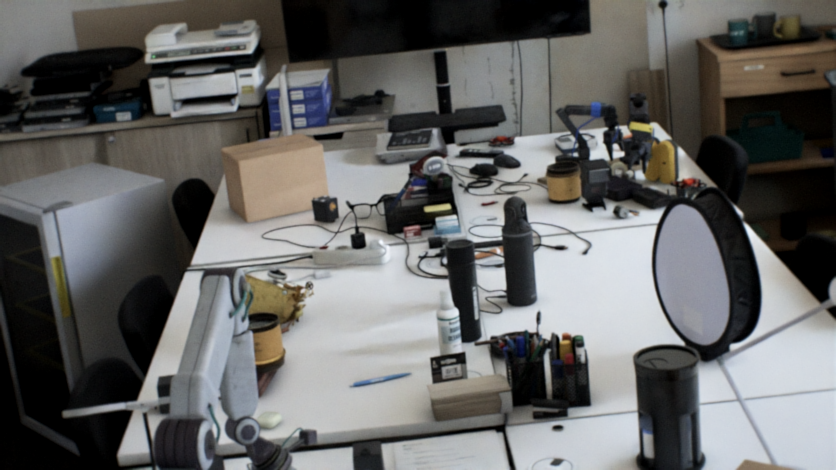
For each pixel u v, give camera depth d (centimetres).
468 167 473.8
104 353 446.4
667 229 299.3
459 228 395.0
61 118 527.4
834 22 569.3
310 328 338.0
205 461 198.8
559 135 504.5
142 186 445.6
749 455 257.1
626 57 572.8
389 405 290.1
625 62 573.3
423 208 412.9
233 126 530.8
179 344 336.4
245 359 224.0
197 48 527.3
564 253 378.3
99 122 531.6
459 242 315.0
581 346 280.1
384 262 379.6
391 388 298.4
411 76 574.4
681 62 577.2
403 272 371.4
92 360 443.8
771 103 580.8
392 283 363.8
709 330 292.7
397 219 401.0
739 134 564.7
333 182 465.5
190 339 208.9
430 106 577.5
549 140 498.9
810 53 534.0
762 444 240.7
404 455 271.9
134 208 445.0
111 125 529.0
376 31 531.7
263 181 426.8
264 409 294.4
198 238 432.5
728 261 283.3
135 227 446.4
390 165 479.8
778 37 555.2
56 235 427.7
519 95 576.6
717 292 286.7
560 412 279.8
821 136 585.5
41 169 537.6
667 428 249.2
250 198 426.5
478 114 542.2
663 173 429.0
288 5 527.3
